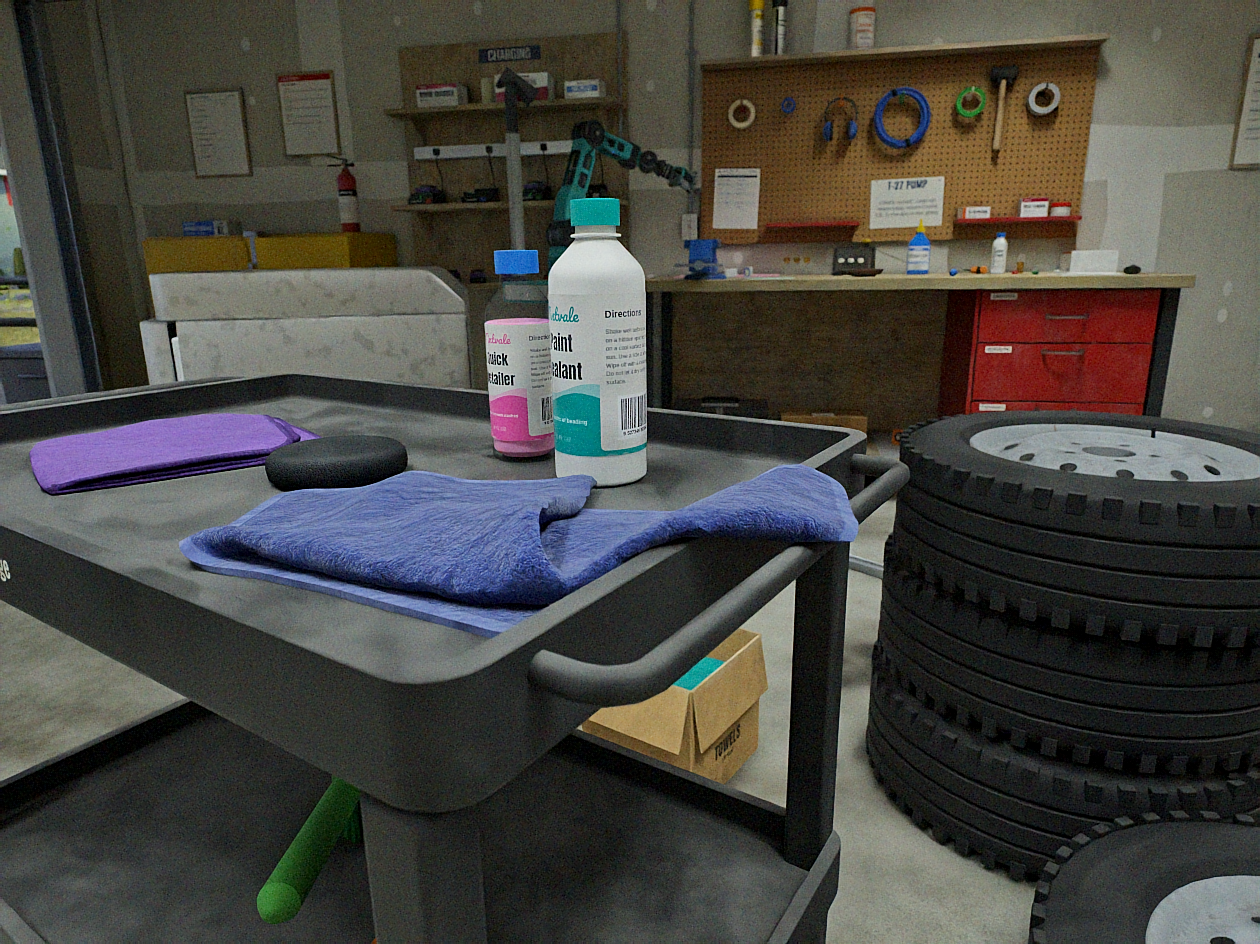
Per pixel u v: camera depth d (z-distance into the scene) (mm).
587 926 627
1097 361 2949
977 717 1295
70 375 4056
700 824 737
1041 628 1215
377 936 295
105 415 793
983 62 3310
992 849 1303
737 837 720
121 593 346
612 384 543
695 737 1420
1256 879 1023
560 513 446
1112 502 1080
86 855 711
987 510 1199
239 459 640
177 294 1573
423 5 3726
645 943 610
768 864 688
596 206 528
